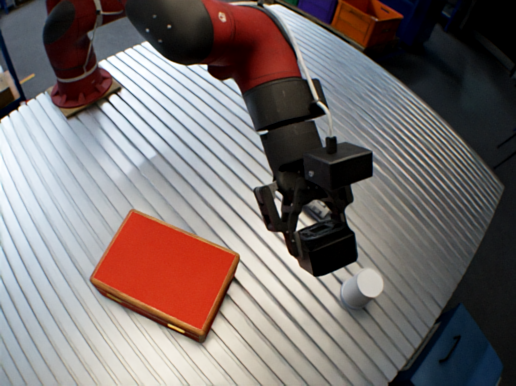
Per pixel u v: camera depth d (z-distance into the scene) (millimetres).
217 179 829
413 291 759
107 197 789
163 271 627
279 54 357
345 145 359
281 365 667
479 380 888
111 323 675
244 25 312
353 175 340
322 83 1027
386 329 710
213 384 644
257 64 359
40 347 638
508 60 3209
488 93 2690
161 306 602
